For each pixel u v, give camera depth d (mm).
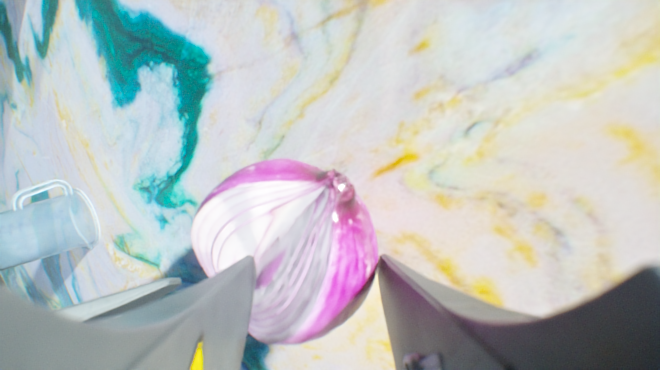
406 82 137
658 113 100
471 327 66
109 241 321
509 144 123
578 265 121
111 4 228
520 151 121
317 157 169
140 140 250
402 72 137
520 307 135
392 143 146
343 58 149
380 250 163
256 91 180
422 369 91
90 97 274
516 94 118
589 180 113
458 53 124
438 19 125
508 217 129
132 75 236
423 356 91
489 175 129
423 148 140
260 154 189
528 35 112
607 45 102
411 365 93
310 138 169
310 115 165
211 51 190
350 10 142
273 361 230
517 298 135
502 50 117
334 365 199
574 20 105
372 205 159
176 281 154
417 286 96
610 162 109
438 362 80
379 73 142
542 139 117
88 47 257
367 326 179
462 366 68
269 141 183
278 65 168
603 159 109
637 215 108
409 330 102
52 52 289
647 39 97
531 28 111
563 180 117
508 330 54
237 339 116
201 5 185
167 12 201
